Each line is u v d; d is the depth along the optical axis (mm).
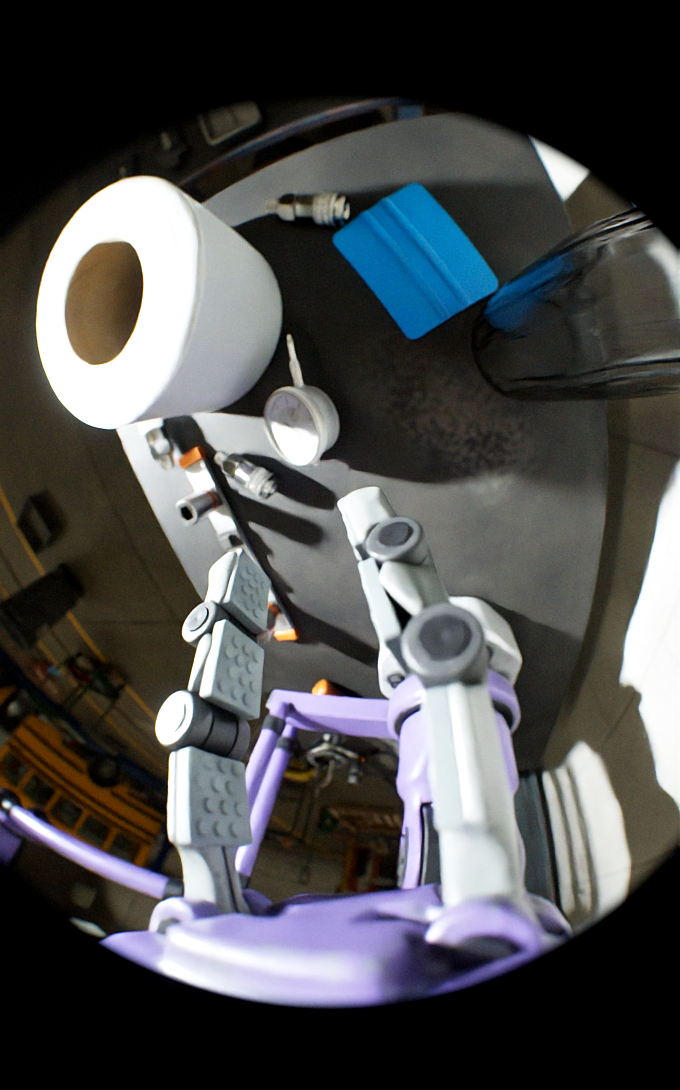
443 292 157
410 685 226
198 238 90
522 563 245
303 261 166
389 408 210
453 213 128
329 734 464
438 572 269
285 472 253
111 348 154
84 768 4989
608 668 331
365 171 121
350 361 198
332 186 131
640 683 251
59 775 4455
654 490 218
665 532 209
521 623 276
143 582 1910
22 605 1635
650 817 168
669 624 207
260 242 161
